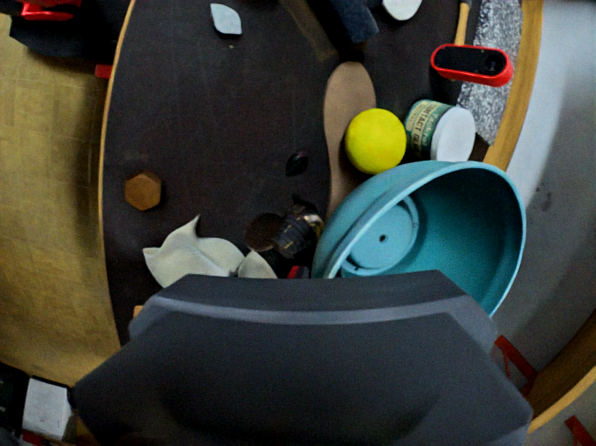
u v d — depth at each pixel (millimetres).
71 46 615
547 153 304
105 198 229
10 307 1031
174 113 221
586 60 188
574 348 123
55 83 760
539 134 323
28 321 1134
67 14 477
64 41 595
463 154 279
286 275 359
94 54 664
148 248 264
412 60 275
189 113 225
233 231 296
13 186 825
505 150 379
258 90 237
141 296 296
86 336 1367
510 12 268
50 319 1199
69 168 928
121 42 178
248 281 77
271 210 301
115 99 195
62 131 853
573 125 243
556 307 219
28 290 1053
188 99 220
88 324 1325
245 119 245
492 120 355
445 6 253
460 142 266
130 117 207
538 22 267
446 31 271
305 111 262
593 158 200
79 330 1323
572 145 247
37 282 1063
